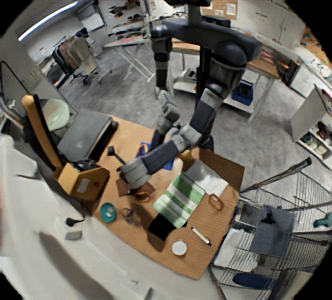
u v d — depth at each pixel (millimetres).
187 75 1854
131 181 310
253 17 1116
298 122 1104
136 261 420
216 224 500
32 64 946
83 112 822
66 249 250
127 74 2397
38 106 309
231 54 250
